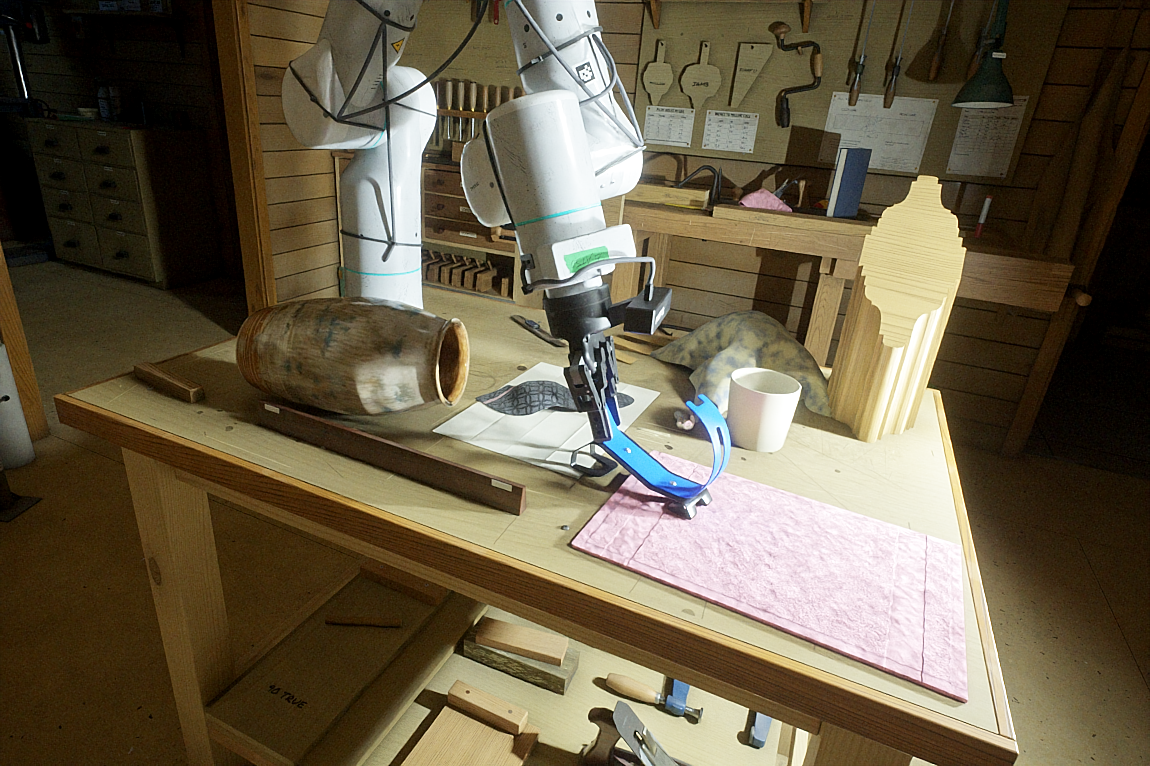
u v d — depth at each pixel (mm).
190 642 1025
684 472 787
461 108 3087
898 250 908
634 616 572
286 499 727
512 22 760
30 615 1549
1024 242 2275
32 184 4824
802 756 1087
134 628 1534
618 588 596
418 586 1292
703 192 2340
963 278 1936
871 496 772
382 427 849
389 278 1040
